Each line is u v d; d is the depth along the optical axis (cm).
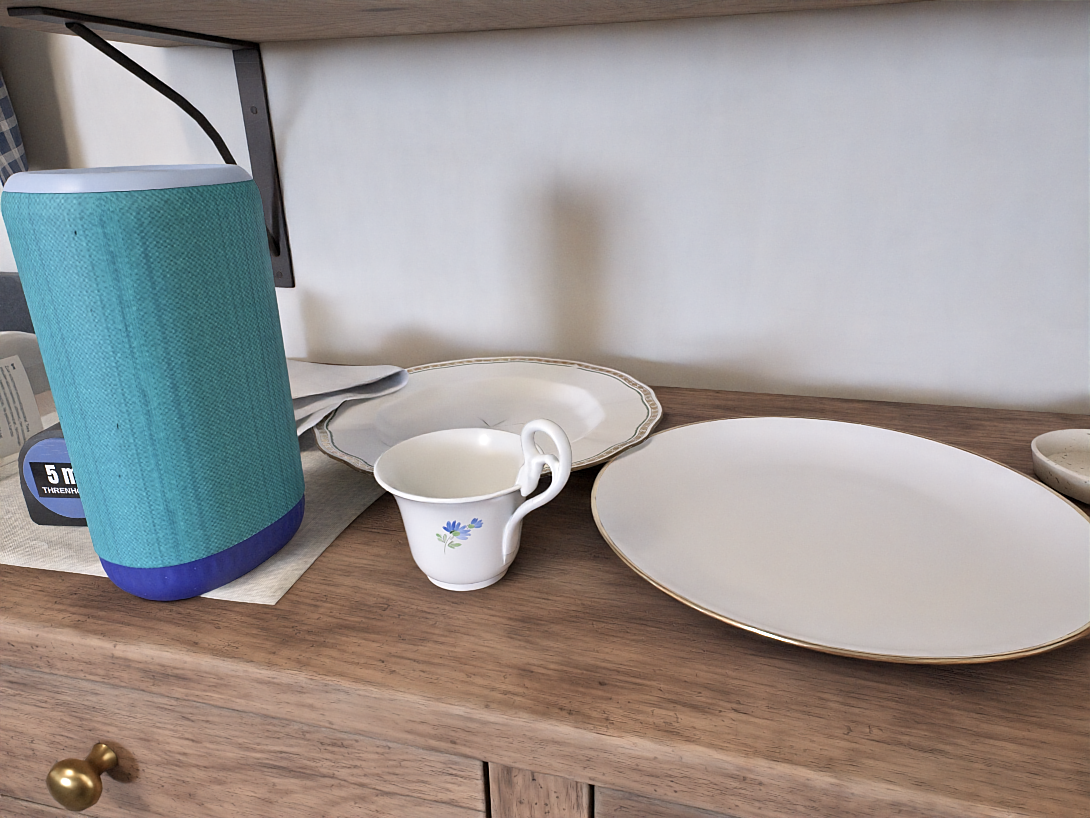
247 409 38.3
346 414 58.1
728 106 61.4
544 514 46.7
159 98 75.2
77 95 77.6
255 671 34.1
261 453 39.6
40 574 41.7
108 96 76.7
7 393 52.7
